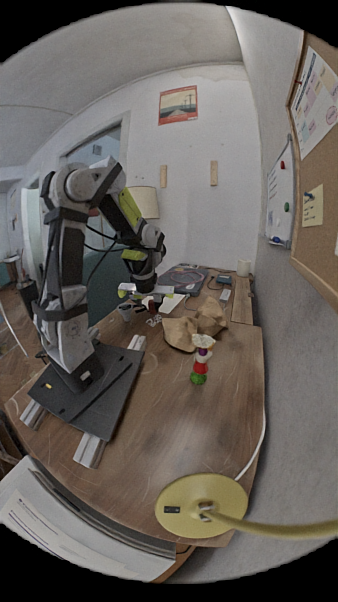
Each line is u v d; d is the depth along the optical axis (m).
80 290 0.199
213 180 0.796
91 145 1.384
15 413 0.139
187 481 0.109
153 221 1.063
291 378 0.200
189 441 0.183
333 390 0.089
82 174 0.144
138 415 0.225
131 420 0.214
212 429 0.202
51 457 0.100
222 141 0.669
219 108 0.536
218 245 0.981
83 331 0.209
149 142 0.800
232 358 0.355
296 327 0.238
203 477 0.114
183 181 0.875
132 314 0.526
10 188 1.719
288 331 0.273
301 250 0.228
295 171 0.201
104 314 0.542
